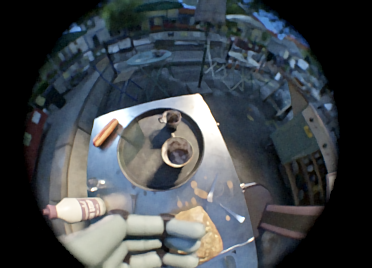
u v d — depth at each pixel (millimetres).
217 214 222
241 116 1420
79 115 843
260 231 501
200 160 275
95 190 230
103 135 298
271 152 1136
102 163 281
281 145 820
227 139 1225
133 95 1615
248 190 708
